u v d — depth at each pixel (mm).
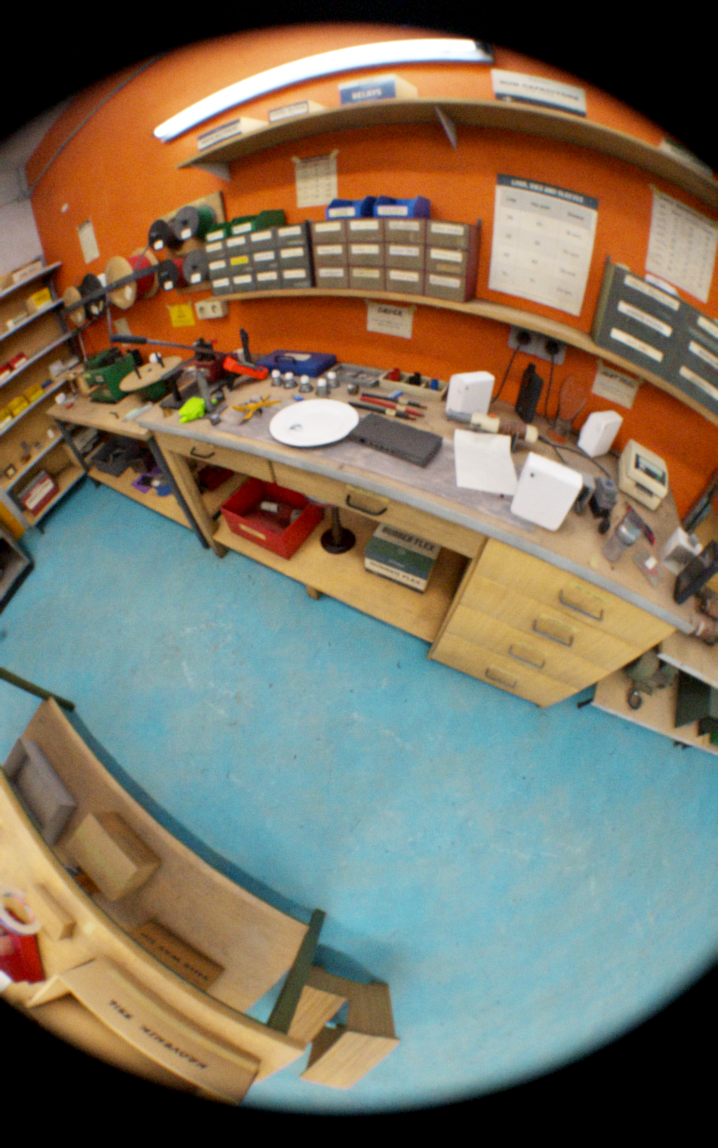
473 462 736
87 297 1036
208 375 1055
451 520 684
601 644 698
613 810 861
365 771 1132
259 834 994
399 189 508
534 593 718
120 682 1355
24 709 1231
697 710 752
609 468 734
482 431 816
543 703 1102
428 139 327
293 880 882
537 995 361
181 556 1762
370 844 963
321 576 1422
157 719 1260
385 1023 316
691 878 447
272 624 1507
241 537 1570
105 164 435
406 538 1307
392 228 535
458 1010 409
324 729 1236
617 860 709
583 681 857
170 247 854
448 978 546
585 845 805
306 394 965
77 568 1774
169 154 453
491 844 905
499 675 1112
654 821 755
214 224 686
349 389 929
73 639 1488
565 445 788
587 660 780
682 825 674
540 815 936
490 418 733
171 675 1379
